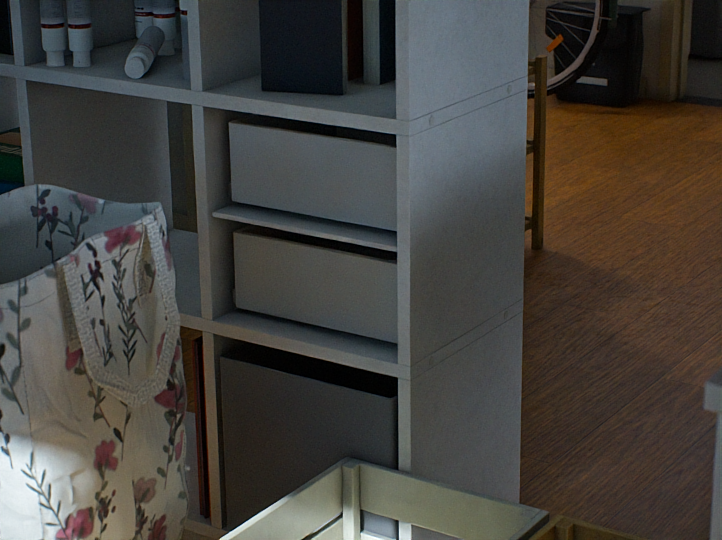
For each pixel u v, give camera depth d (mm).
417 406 2483
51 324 2023
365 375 2903
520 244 2676
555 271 4203
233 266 2662
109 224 2331
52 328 2025
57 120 2801
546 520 2370
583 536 2340
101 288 2124
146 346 2216
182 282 2816
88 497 2106
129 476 2198
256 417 2643
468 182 2497
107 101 2897
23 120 2751
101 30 2853
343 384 2937
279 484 2656
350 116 2378
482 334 2619
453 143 2439
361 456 2543
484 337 2626
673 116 5742
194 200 4219
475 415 2646
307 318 2583
